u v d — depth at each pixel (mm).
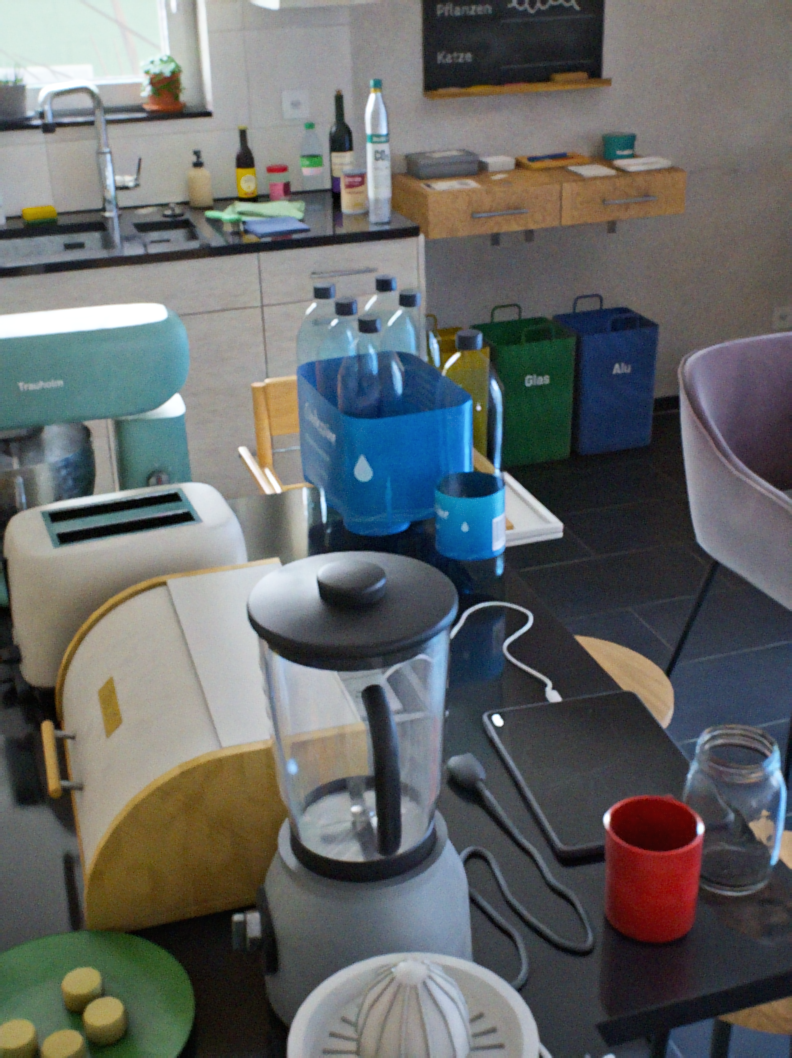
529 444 4539
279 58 4088
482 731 1477
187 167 4126
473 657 1622
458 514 1731
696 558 3892
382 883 1022
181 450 1789
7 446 1769
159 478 1766
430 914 1038
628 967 1148
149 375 1729
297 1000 1060
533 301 4663
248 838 1195
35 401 1700
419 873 1032
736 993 1131
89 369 1703
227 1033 1094
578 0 4298
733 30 4513
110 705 1309
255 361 3803
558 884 1237
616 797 1344
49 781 1272
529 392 4460
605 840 1176
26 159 3977
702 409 2893
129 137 4041
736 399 3061
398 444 1786
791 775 2930
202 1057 1073
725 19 4490
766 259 4884
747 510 2773
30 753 1464
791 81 4649
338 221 3858
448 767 1397
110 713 1299
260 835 1198
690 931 1186
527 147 4445
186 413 3799
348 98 4197
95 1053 1073
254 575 1463
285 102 4134
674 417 4941
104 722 1296
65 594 1488
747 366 3064
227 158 4152
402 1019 826
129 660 1352
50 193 4033
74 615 1499
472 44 4246
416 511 1834
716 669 3335
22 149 3963
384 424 1768
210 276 3672
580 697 1514
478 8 4210
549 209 4140
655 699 2015
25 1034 1066
